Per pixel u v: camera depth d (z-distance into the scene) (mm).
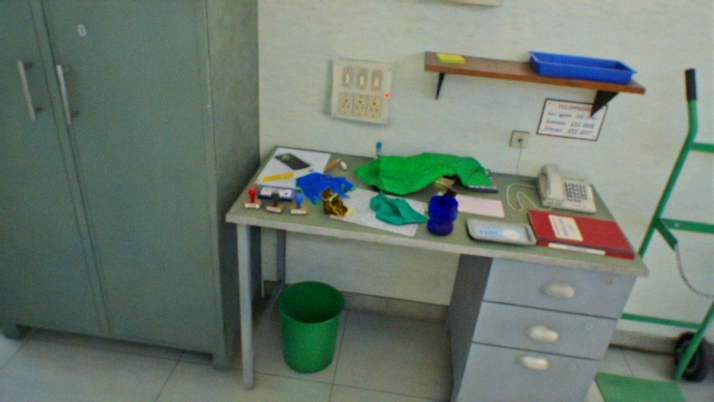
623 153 1806
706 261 1970
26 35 1366
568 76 1534
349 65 1711
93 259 1709
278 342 2081
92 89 1418
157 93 1400
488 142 1846
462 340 1767
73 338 2010
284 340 1923
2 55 1401
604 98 1640
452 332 2014
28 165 1565
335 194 1506
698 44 1610
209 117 1411
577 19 1617
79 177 1563
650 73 1668
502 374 1660
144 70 1373
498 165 1883
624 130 1767
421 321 2263
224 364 1911
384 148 1905
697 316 2094
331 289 1996
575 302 1491
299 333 1839
